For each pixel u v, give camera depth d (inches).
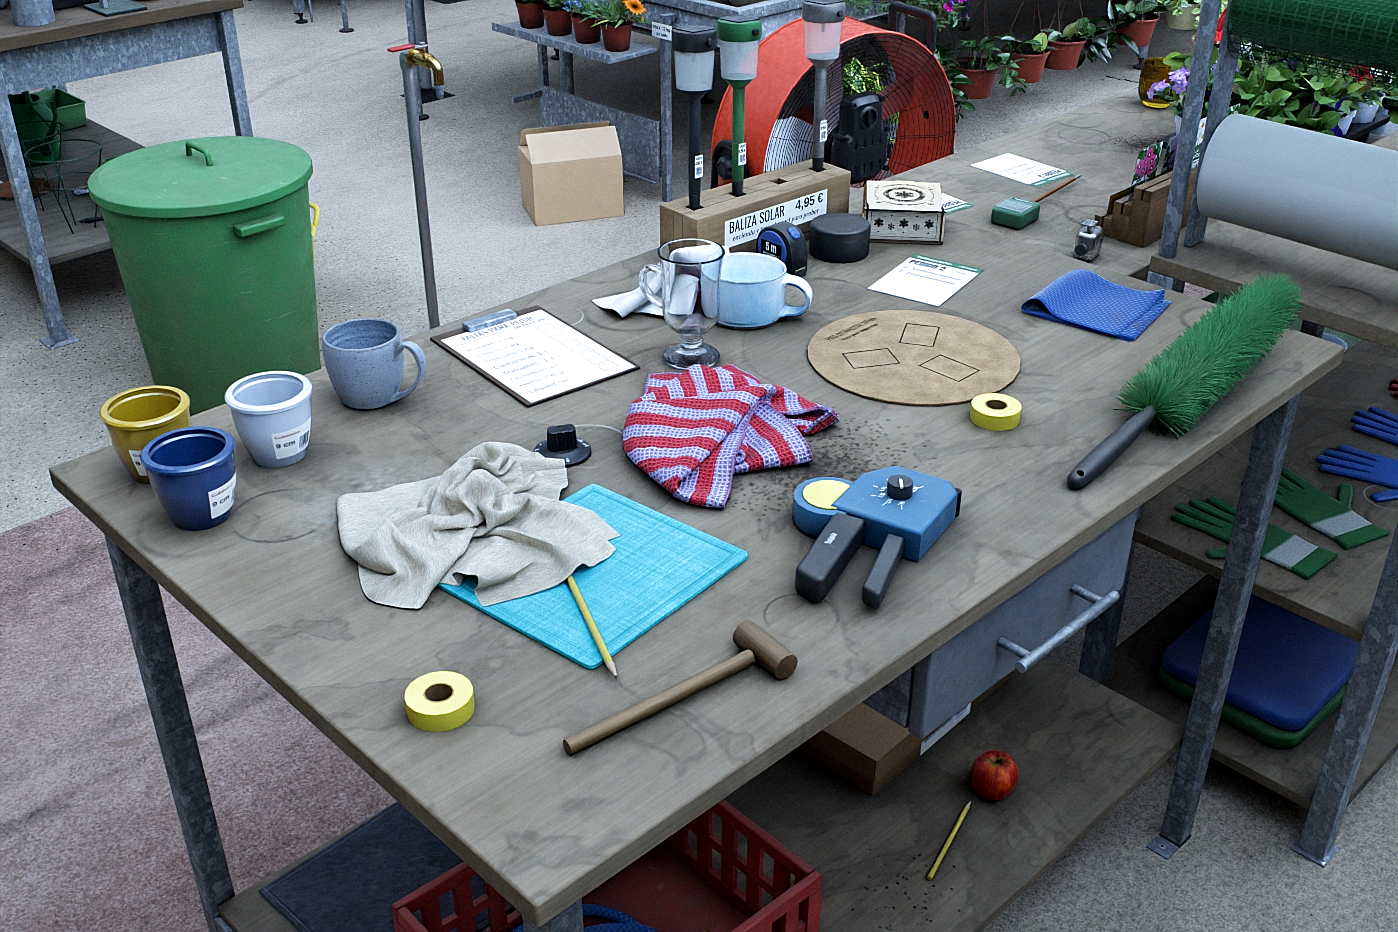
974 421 62.31
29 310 153.65
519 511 55.31
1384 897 82.19
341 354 61.48
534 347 68.63
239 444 60.91
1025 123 210.37
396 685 47.04
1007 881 73.14
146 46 142.61
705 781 43.12
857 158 143.89
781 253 75.59
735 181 77.52
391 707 46.08
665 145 177.84
